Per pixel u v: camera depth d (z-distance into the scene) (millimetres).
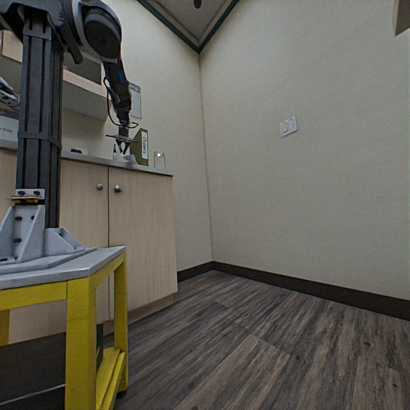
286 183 1193
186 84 1821
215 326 819
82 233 738
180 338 752
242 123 1505
